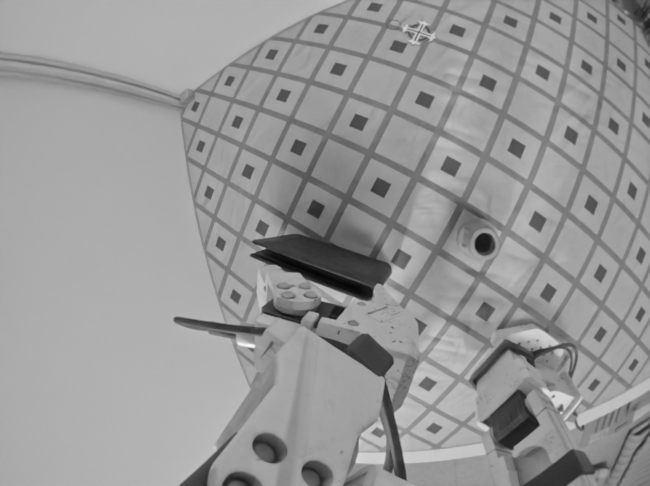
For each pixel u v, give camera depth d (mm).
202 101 349
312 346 69
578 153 179
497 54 197
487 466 945
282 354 61
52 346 145
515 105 201
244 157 327
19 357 108
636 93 119
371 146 266
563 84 171
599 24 117
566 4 133
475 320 243
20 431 75
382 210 270
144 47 218
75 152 201
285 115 299
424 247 258
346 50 260
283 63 292
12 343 105
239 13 231
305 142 293
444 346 258
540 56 175
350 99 267
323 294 305
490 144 219
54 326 154
